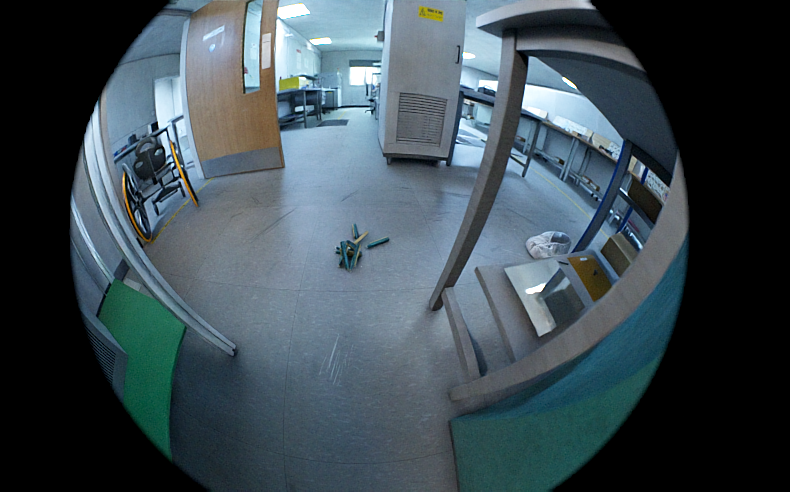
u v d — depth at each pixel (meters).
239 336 0.510
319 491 0.152
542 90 2.580
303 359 0.498
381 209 1.152
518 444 0.107
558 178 2.346
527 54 0.161
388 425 0.358
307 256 0.838
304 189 1.311
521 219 1.182
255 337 0.523
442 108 1.367
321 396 0.414
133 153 1.143
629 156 0.246
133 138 0.956
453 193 1.376
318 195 1.250
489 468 0.120
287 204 1.156
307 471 0.207
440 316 0.646
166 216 1.009
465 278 0.783
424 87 1.240
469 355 0.392
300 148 2.131
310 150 2.050
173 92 2.395
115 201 0.097
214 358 0.416
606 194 0.458
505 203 1.341
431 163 1.851
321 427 0.336
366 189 1.335
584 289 0.359
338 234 0.963
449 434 0.321
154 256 0.678
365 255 0.865
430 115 1.408
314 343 0.546
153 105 1.239
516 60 0.181
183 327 0.288
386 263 0.835
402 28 0.905
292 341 0.540
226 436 0.213
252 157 1.499
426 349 0.551
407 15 0.822
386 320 0.633
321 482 0.183
